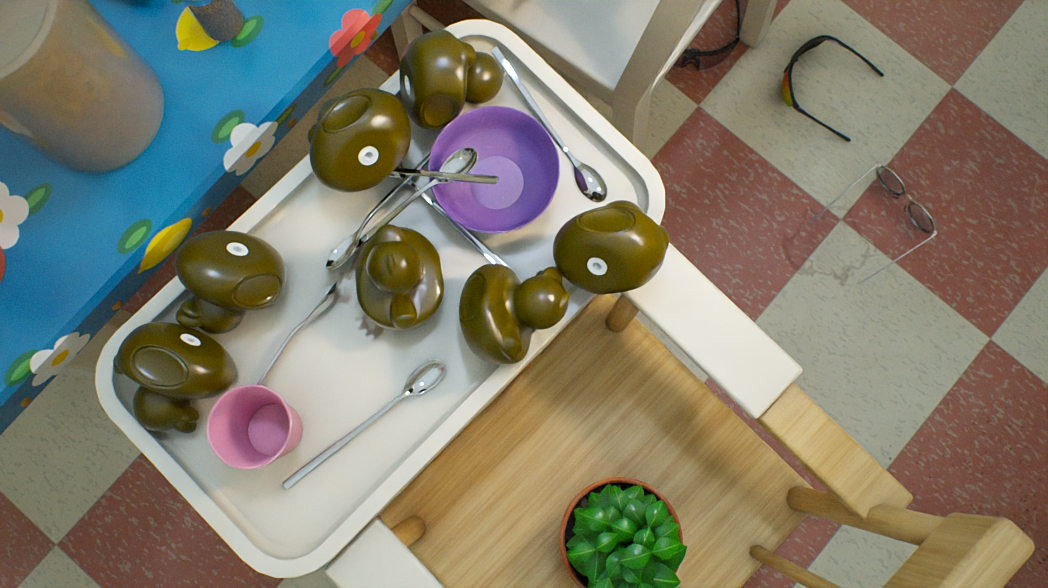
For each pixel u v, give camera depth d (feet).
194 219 2.884
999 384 5.231
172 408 2.584
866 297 5.308
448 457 3.357
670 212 5.385
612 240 2.464
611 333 3.431
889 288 5.317
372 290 2.624
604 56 3.955
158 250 2.836
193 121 2.838
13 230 2.781
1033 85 5.513
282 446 2.678
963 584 2.054
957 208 5.393
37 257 2.769
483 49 2.882
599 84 3.965
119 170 2.812
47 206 2.793
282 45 2.877
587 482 3.344
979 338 5.272
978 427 5.193
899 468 5.156
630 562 2.692
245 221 2.737
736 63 5.531
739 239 5.360
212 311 2.607
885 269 5.334
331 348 2.733
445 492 3.337
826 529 5.102
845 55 5.540
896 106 5.490
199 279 2.484
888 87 5.509
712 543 3.311
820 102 5.493
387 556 2.639
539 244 2.785
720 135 5.460
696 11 3.037
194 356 2.524
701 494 3.339
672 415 3.383
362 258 2.657
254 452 2.642
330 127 2.530
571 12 3.986
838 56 5.539
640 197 2.806
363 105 2.548
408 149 2.647
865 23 5.573
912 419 5.199
